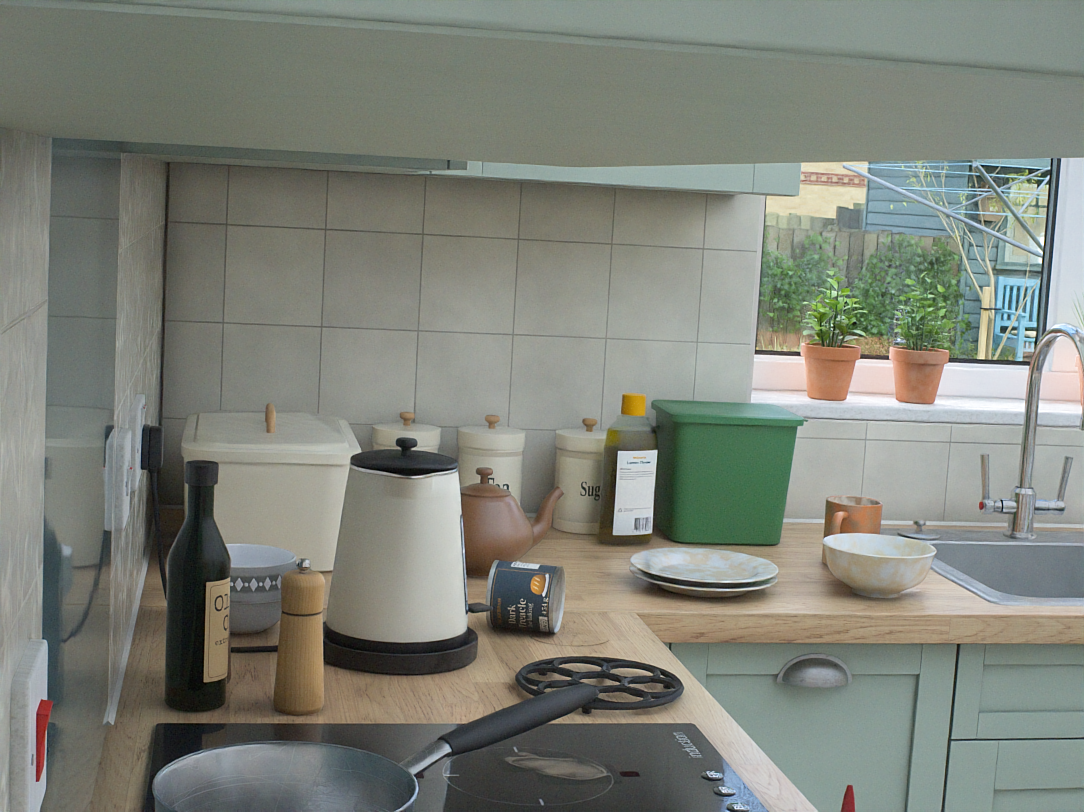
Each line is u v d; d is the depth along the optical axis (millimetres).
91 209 1213
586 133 434
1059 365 3072
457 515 1852
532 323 2695
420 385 2676
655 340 2735
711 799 1466
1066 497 2904
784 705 2249
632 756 1568
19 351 819
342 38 188
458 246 2657
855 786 2284
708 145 471
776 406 2702
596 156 679
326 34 184
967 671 2282
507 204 2662
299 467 2223
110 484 1522
